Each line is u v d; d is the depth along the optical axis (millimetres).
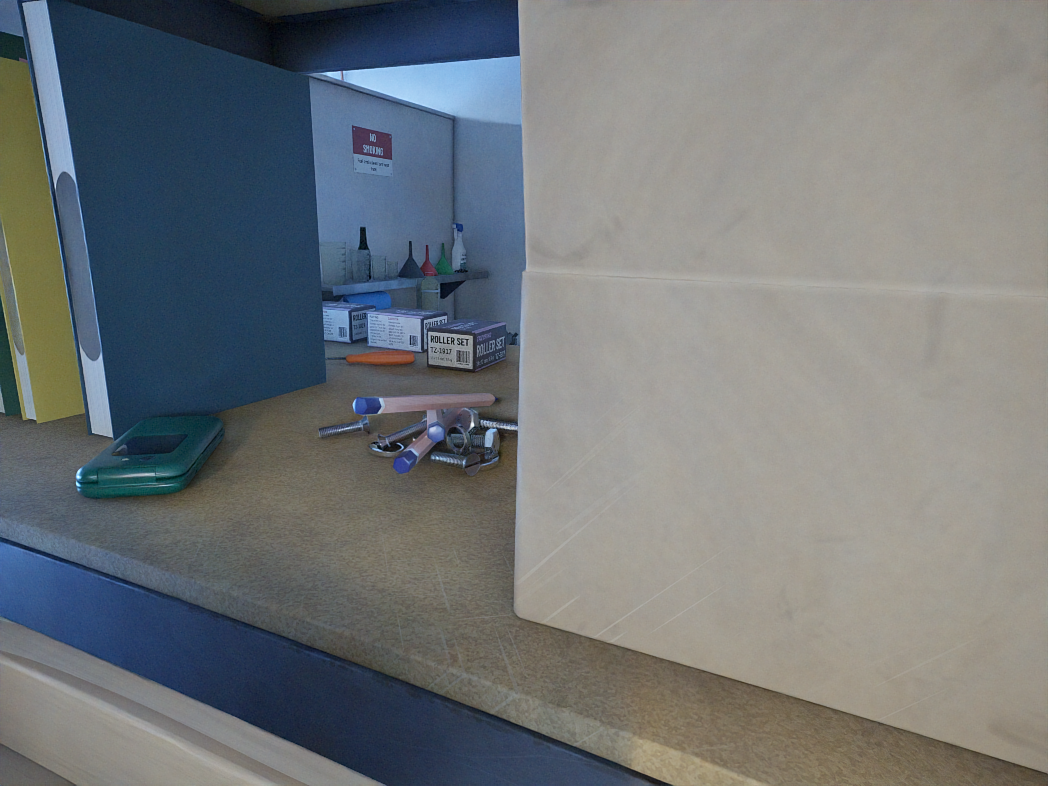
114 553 312
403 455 379
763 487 214
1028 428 182
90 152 426
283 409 550
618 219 212
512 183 3494
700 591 231
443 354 712
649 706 220
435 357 716
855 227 186
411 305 3427
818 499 208
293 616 266
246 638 278
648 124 198
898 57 170
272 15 898
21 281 477
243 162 529
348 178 2884
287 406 559
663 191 203
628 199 208
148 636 309
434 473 418
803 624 219
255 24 914
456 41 822
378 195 3079
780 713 219
